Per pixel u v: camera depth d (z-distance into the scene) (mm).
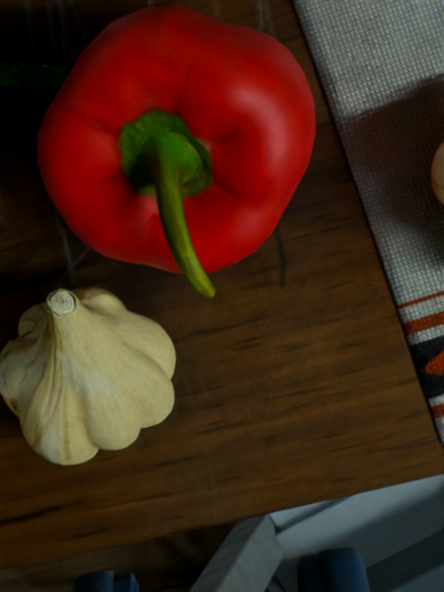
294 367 481
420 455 476
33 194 491
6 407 506
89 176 418
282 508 490
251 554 1131
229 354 485
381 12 454
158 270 486
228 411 488
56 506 508
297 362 480
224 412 489
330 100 463
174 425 493
